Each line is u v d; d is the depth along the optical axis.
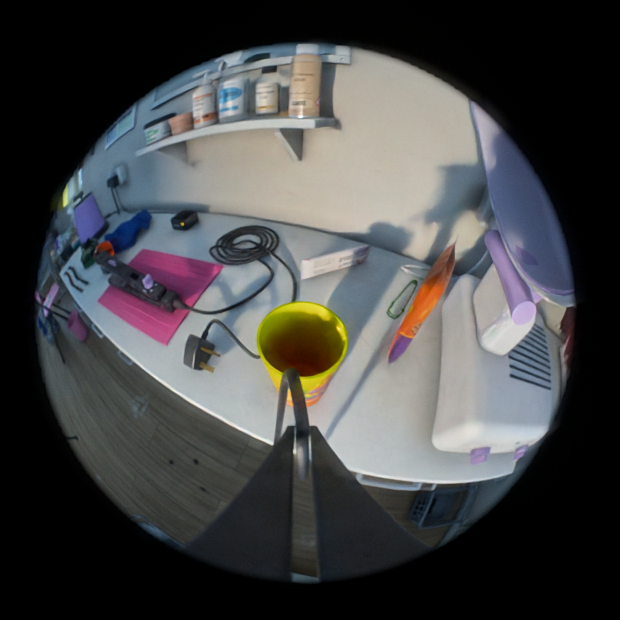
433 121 0.235
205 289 0.398
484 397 0.173
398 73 0.166
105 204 0.738
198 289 0.396
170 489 0.688
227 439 0.912
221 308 0.375
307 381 0.181
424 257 0.479
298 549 0.557
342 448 0.246
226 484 0.769
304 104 0.239
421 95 0.195
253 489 0.062
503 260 0.163
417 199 0.384
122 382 1.010
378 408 0.279
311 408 0.280
